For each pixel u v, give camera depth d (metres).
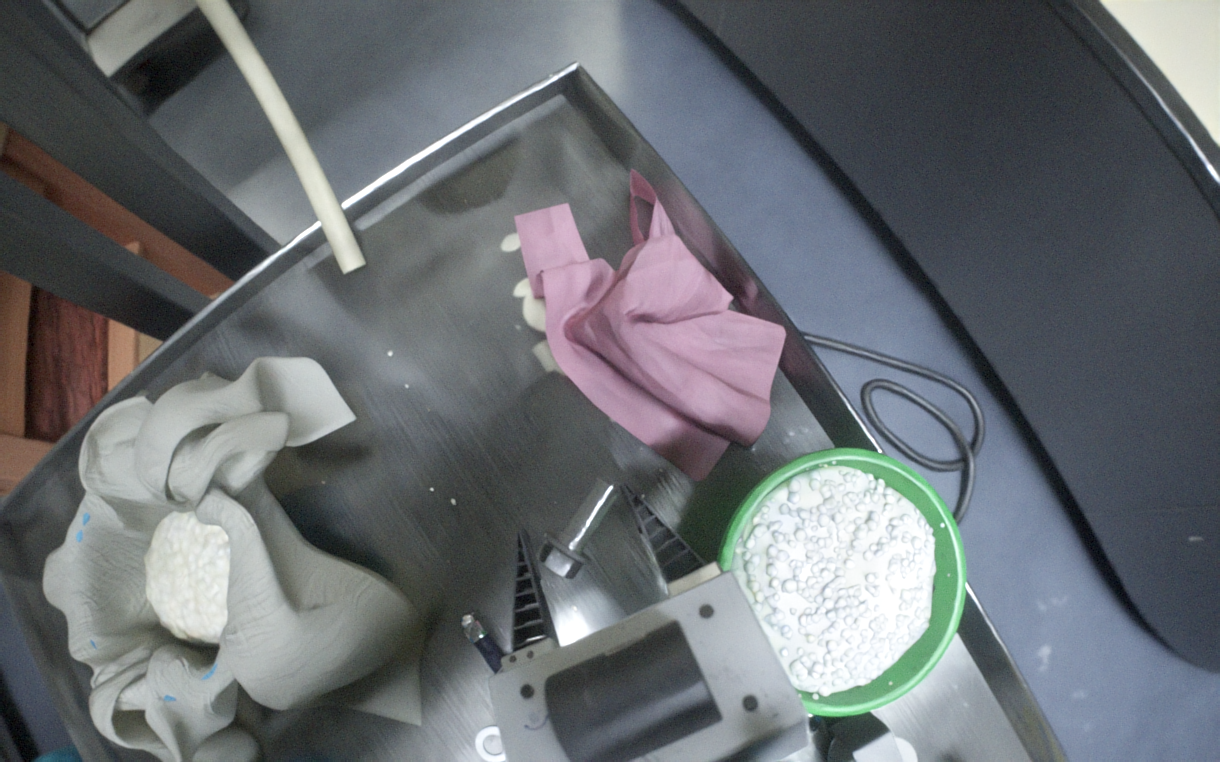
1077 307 0.959
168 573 0.447
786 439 0.570
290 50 1.570
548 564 0.325
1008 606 1.361
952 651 0.547
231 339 0.579
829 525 0.413
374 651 0.469
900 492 0.432
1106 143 0.710
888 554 0.404
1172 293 0.748
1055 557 1.375
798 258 1.471
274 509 0.476
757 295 0.565
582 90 0.594
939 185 1.103
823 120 1.288
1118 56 0.599
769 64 1.311
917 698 0.542
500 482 0.564
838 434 0.563
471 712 0.539
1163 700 1.319
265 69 0.501
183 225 0.503
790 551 0.408
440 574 0.554
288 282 0.586
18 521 0.553
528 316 0.581
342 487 0.562
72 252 0.426
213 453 0.393
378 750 0.534
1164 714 1.313
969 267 1.173
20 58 0.260
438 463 0.566
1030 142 0.840
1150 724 1.311
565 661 0.253
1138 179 0.695
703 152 1.509
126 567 0.449
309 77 1.553
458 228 0.593
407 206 0.596
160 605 0.445
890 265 1.470
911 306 1.457
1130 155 0.684
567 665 0.251
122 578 0.443
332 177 1.506
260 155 1.520
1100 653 1.341
